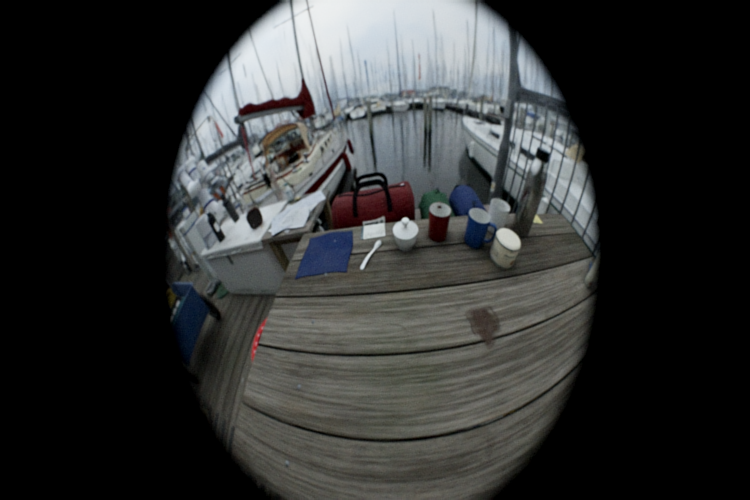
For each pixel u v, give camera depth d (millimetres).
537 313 332
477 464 182
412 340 365
